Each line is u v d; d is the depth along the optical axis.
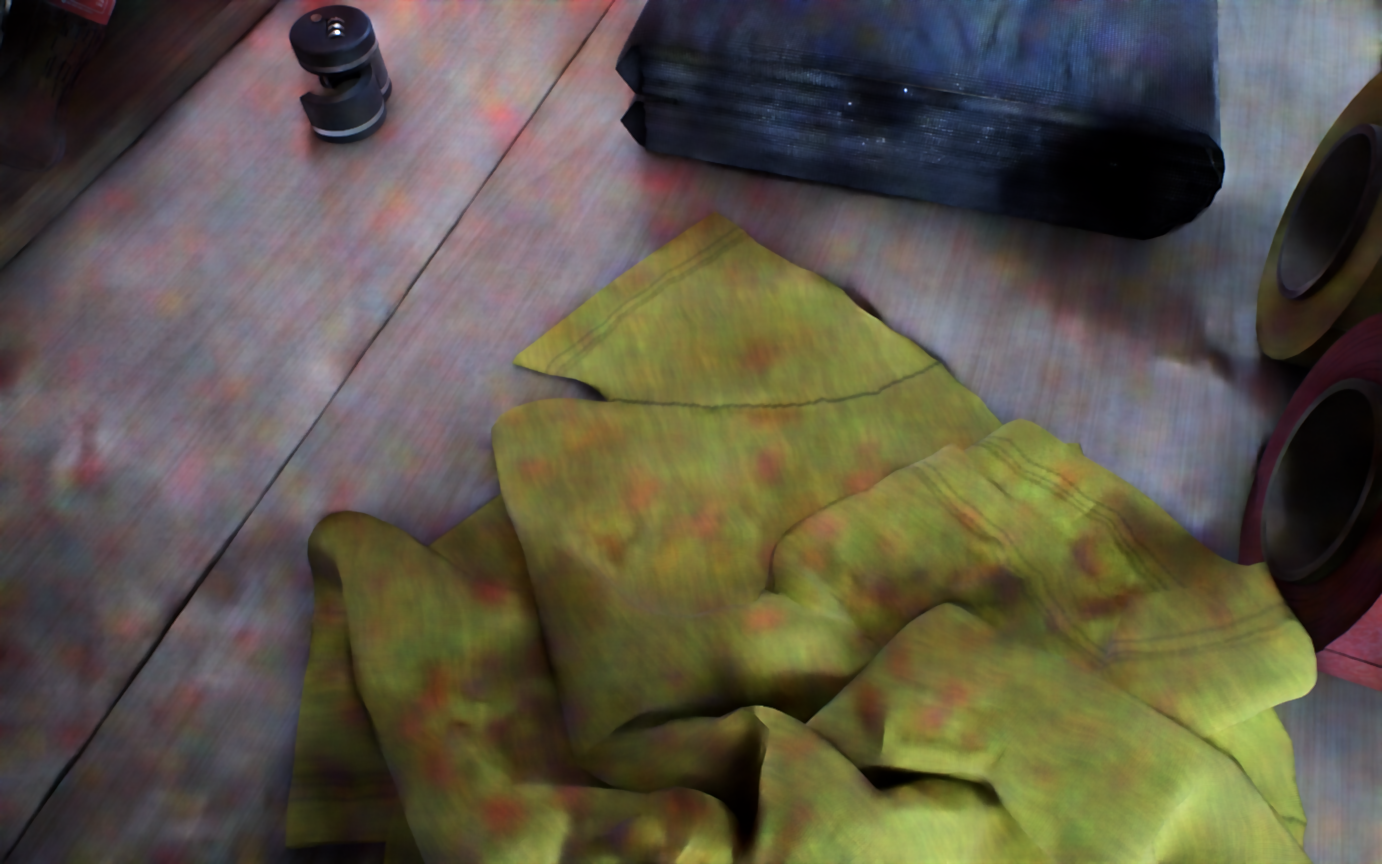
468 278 0.471
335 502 0.403
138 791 0.339
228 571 0.386
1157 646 0.313
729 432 0.411
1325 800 0.327
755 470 0.400
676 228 0.487
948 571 0.346
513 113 0.540
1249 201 0.487
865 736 0.297
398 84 0.557
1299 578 0.315
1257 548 0.363
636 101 0.517
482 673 0.322
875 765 0.298
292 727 0.351
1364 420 0.340
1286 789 0.322
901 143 0.463
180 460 0.417
